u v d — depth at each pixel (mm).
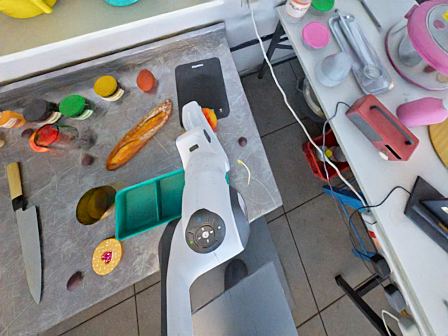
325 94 840
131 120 832
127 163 768
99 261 641
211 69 930
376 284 1139
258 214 733
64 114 736
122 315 1147
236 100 897
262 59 1659
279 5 1056
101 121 822
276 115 1668
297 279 1263
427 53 756
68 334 1104
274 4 1030
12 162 743
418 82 855
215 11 899
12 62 715
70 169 747
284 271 1274
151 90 888
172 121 841
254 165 797
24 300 605
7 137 775
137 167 765
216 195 451
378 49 950
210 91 888
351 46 942
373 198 698
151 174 759
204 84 899
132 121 830
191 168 521
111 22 357
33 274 624
